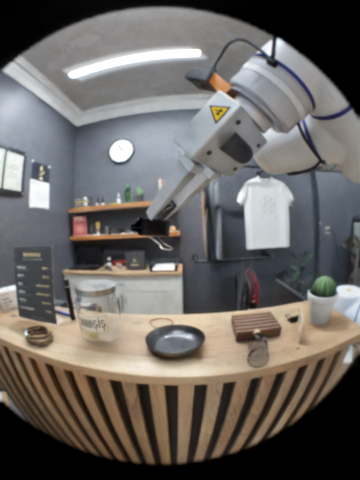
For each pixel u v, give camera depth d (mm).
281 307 504
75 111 2055
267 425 305
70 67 1239
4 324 416
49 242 1846
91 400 354
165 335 428
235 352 340
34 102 1373
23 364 392
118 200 2145
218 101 176
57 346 368
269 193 1885
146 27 885
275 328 362
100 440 381
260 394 303
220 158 227
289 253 2067
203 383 284
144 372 304
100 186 2288
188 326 434
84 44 974
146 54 1221
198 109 2094
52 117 1728
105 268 2062
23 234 1462
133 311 1938
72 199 2317
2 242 1206
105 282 454
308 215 2006
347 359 439
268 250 2100
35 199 1624
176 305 1882
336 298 326
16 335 376
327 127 173
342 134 159
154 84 1754
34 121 1451
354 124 133
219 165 239
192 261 2212
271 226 1903
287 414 296
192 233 2195
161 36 1006
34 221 1617
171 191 259
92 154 2280
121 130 2220
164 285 1885
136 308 1932
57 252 1978
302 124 219
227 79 1597
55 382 376
